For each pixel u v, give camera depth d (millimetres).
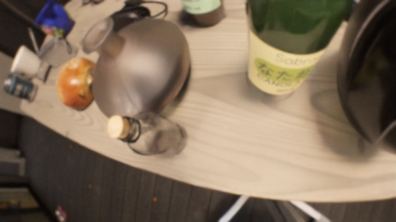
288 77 109
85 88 222
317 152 149
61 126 264
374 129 78
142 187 1117
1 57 996
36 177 1564
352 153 136
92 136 230
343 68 100
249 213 900
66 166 1391
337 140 145
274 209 320
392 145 63
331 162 142
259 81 138
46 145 1608
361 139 136
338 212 731
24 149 1864
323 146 149
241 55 200
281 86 127
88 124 239
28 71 356
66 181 1345
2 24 536
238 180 164
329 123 153
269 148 165
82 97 225
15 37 778
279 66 99
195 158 182
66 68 211
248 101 183
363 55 76
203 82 203
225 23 219
